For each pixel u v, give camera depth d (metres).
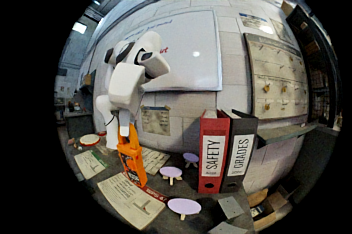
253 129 0.210
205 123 0.227
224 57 0.530
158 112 0.583
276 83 0.452
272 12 0.440
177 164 0.422
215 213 0.108
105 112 0.383
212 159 0.224
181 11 0.575
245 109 0.514
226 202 0.126
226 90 0.529
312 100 0.389
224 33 0.528
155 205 0.128
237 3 0.502
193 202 0.148
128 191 0.142
